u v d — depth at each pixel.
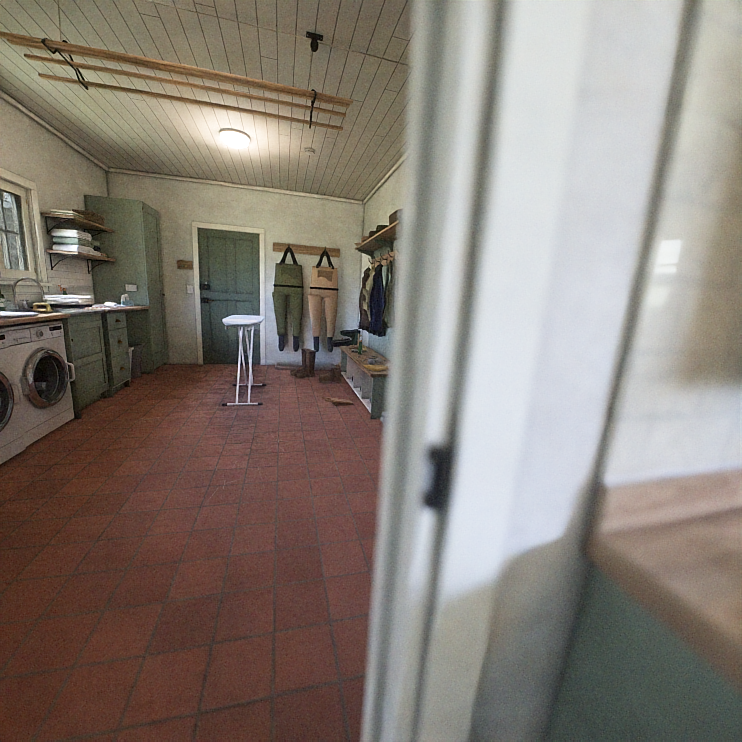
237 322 3.040
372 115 2.780
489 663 0.399
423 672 0.371
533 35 0.234
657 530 0.383
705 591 0.298
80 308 3.243
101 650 1.033
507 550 0.363
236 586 1.310
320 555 1.501
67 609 1.156
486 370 0.286
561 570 0.395
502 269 0.269
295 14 1.793
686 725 0.299
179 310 4.947
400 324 0.324
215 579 1.335
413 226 0.300
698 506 0.410
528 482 0.349
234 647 1.078
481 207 0.263
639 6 0.266
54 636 1.061
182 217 4.695
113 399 3.354
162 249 4.717
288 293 5.174
